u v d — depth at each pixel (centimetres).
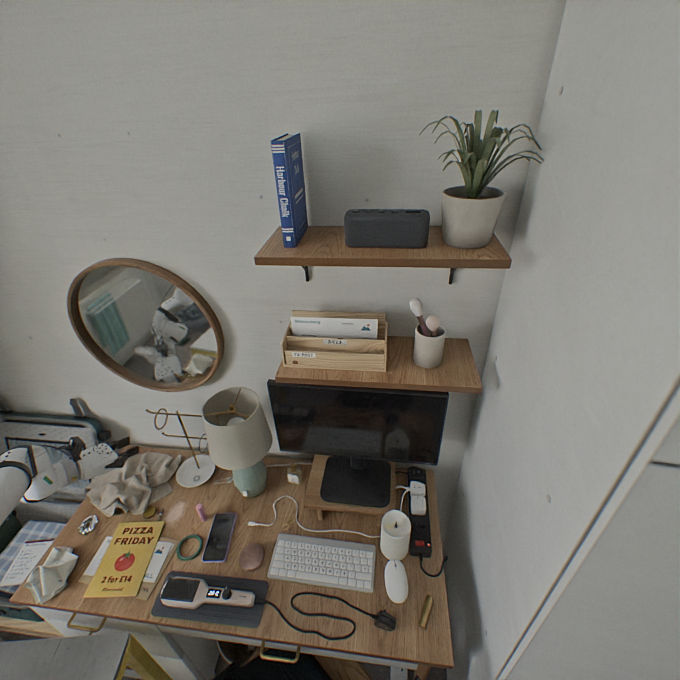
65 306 115.2
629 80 44.3
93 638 94.9
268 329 110.1
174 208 93.0
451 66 70.3
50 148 88.6
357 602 98.9
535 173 72.1
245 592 99.4
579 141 55.6
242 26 71.0
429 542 108.1
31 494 96.0
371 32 69.0
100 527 119.2
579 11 57.0
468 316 99.2
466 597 115.1
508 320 84.9
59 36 75.7
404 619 95.3
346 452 112.8
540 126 70.5
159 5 70.8
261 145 82.3
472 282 93.7
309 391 100.9
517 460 76.2
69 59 77.8
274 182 86.3
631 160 43.4
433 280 94.7
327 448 113.1
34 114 84.8
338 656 97.0
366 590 100.2
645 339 40.0
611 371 45.8
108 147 86.8
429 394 95.6
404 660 89.1
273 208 89.7
